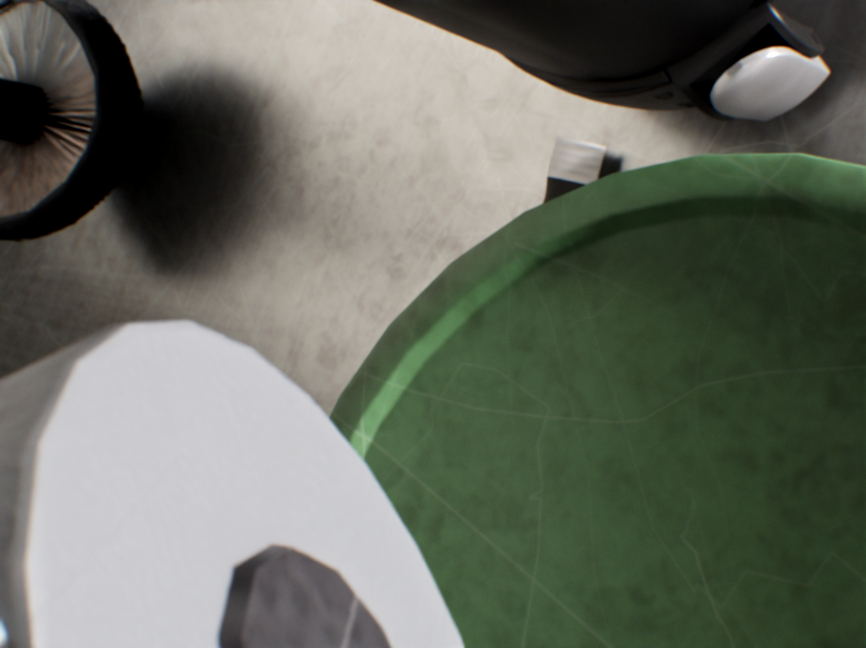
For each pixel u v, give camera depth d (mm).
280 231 387
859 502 188
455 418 221
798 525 192
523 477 214
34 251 434
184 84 412
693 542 199
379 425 228
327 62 386
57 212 378
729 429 199
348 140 379
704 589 198
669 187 206
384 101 375
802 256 197
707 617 197
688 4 264
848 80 312
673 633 199
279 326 383
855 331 192
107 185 382
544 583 210
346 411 230
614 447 207
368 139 376
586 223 212
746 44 283
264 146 394
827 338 193
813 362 194
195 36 412
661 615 200
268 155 392
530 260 217
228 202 398
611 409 208
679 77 286
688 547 200
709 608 197
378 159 373
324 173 382
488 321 221
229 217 397
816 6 294
